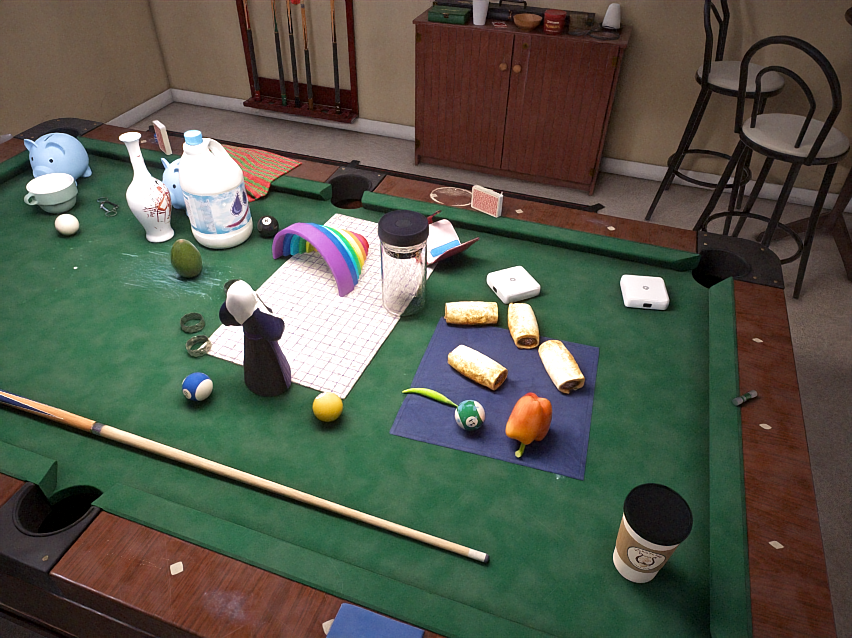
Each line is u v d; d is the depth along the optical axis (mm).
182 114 4179
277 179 1816
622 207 3313
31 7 3217
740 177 2894
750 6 2903
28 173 1912
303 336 1352
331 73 3829
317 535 996
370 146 3841
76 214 1732
